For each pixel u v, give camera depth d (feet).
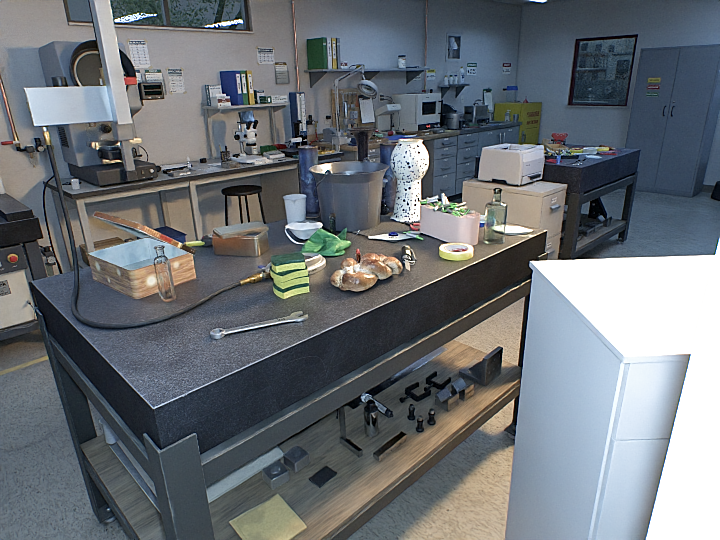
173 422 3.095
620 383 2.864
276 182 15.992
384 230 6.306
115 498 4.974
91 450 5.640
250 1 15.112
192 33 14.139
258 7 15.338
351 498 4.897
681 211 18.820
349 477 5.157
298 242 5.972
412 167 6.368
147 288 4.555
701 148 20.106
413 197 6.585
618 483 3.057
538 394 4.121
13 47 11.415
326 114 18.149
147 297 4.537
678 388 2.815
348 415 6.111
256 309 4.237
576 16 23.497
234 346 3.651
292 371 3.706
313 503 4.851
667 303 3.304
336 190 6.080
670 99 20.419
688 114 20.114
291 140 15.213
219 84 15.058
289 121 17.125
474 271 5.200
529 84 25.988
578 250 12.978
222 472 3.456
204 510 3.400
